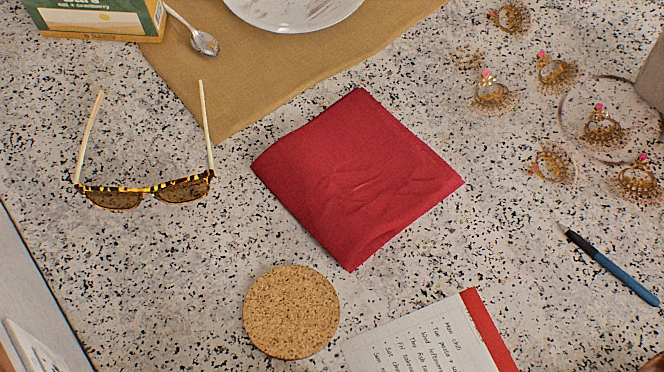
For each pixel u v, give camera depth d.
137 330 0.790
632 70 0.914
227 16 0.961
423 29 0.947
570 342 0.774
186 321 0.793
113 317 0.796
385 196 0.842
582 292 0.796
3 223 0.792
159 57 0.934
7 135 0.895
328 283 0.801
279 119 0.896
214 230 0.836
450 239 0.825
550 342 0.774
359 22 0.951
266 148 0.879
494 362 0.765
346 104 0.898
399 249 0.822
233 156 0.876
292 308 0.790
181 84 0.916
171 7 0.968
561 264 0.810
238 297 0.803
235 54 0.935
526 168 0.860
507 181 0.854
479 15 0.955
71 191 0.861
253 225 0.838
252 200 0.851
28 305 0.658
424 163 0.860
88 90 0.920
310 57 0.929
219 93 0.910
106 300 0.805
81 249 0.830
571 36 0.937
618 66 0.917
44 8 0.899
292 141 0.859
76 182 0.813
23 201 0.857
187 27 0.954
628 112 0.889
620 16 0.949
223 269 0.817
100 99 0.898
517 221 0.833
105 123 0.899
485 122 0.888
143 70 0.930
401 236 0.828
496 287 0.801
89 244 0.833
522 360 0.767
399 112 0.896
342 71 0.922
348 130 0.881
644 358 0.765
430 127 0.886
